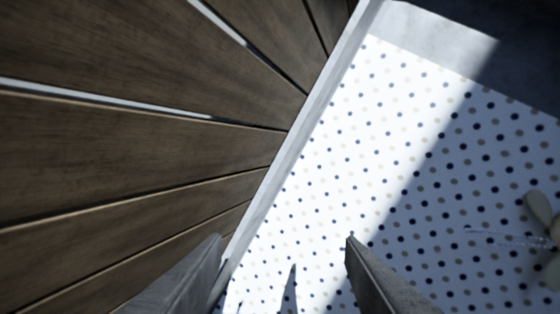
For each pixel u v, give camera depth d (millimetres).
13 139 247
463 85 231
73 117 285
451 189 237
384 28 248
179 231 656
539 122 218
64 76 257
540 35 217
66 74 257
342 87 258
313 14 673
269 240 286
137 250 534
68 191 327
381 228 255
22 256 318
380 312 86
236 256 279
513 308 229
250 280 294
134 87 331
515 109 222
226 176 745
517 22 221
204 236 830
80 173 328
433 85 237
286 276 283
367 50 251
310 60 831
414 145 244
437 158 239
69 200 335
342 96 259
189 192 596
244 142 717
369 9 223
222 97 512
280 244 283
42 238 329
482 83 230
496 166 227
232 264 283
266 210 283
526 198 223
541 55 218
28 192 285
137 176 420
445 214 239
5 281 316
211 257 119
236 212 995
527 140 221
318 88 223
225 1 388
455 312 241
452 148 236
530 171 221
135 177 417
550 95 217
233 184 812
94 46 266
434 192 241
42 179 291
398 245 251
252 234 287
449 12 234
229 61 472
